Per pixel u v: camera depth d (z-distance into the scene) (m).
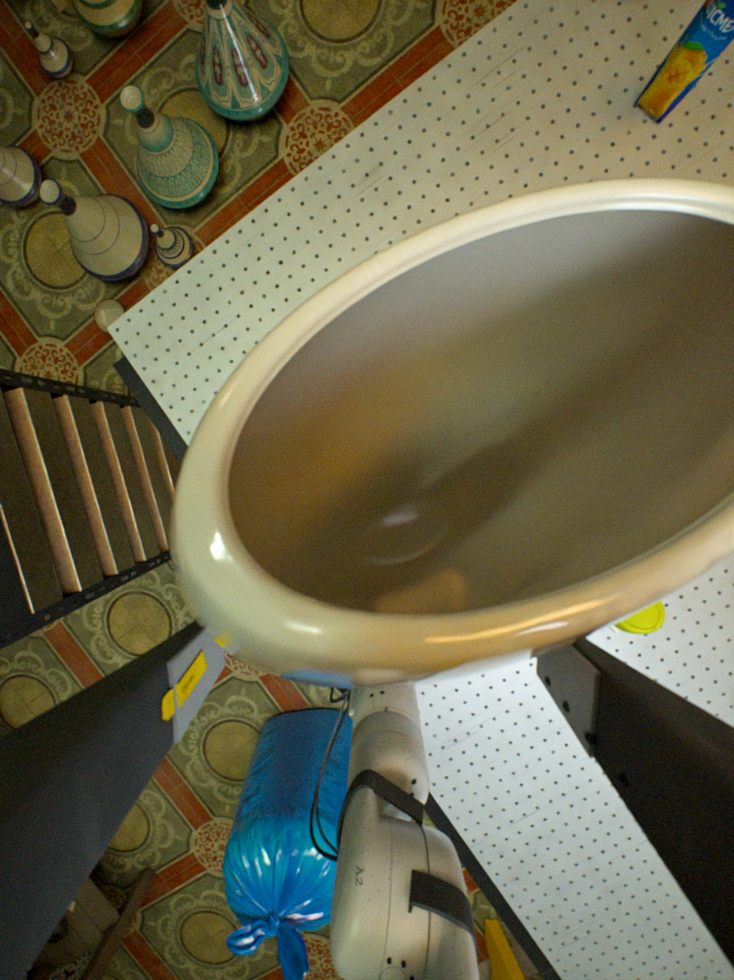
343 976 0.237
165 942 1.671
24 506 0.731
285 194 0.504
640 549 0.091
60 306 1.419
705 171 0.465
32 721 0.059
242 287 0.520
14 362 1.454
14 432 0.790
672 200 0.066
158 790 1.595
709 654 0.523
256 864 0.981
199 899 1.635
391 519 0.283
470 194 0.487
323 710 1.468
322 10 1.254
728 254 0.078
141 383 0.547
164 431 0.551
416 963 0.231
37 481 0.798
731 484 0.074
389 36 1.247
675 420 0.120
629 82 0.461
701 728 0.056
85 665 1.561
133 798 0.067
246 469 0.113
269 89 1.197
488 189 0.485
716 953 0.567
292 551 0.211
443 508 0.284
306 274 0.512
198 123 1.248
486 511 0.259
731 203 0.064
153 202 1.356
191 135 1.187
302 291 0.514
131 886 1.654
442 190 0.489
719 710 0.530
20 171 1.288
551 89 0.468
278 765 1.235
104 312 1.396
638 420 0.141
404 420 0.196
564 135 0.472
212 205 1.342
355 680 0.053
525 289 0.106
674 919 0.566
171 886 1.639
